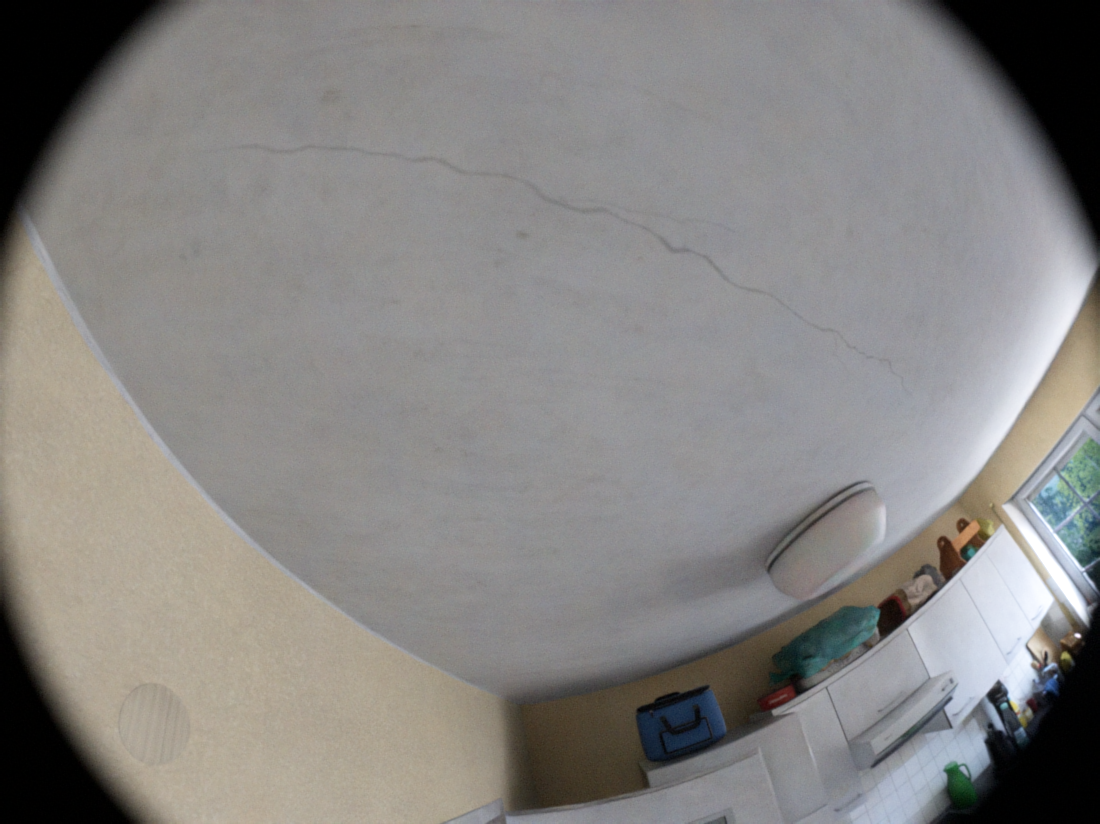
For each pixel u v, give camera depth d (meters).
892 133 0.178
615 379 0.333
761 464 0.470
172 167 0.126
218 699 0.220
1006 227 0.237
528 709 1.551
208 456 0.297
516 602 0.606
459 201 0.214
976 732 0.586
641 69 0.164
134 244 0.145
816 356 0.357
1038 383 0.852
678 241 0.256
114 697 0.104
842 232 0.256
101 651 0.113
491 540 0.463
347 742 0.394
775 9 0.118
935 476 0.880
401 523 0.414
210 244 0.177
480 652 0.796
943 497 1.250
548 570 0.542
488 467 0.376
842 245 0.266
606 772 1.232
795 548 0.643
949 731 0.691
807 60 0.146
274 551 0.421
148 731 0.116
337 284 0.231
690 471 0.443
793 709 1.036
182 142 0.118
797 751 0.749
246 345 0.238
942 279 0.303
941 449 0.717
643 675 1.540
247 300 0.216
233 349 0.236
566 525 0.468
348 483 0.359
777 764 0.740
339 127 0.159
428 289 0.251
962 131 0.154
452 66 0.150
